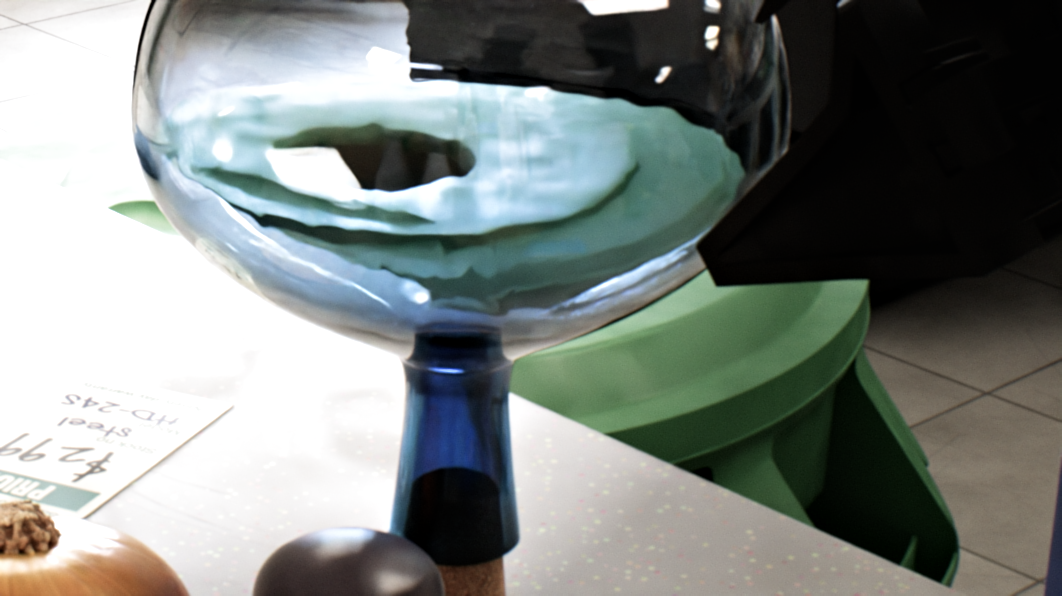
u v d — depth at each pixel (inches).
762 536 30.88
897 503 59.47
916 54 21.16
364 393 35.24
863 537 60.15
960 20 128.81
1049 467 112.70
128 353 36.73
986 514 108.88
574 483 32.46
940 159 20.49
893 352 125.42
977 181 20.31
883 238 22.10
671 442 53.26
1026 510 108.98
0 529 25.65
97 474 33.10
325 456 33.46
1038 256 136.18
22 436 34.20
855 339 58.11
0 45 177.53
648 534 31.08
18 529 25.64
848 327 57.33
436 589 22.67
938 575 59.28
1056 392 120.05
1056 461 113.22
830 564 30.11
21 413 34.88
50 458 33.57
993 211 20.25
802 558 30.30
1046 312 129.07
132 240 40.82
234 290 38.80
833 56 123.82
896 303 131.13
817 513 60.68
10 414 34.86
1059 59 21.09
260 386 35.56
